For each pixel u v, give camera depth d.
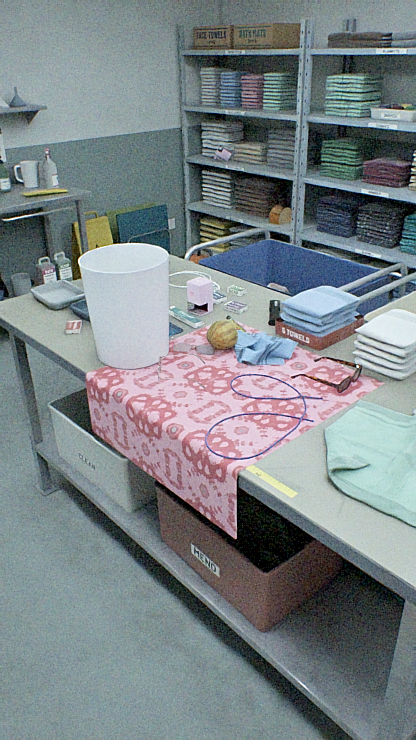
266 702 1.708
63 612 1.991
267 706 1.698
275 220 4.370
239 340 1.821
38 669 1.810
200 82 4.667
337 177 3.915
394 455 1.321
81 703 1.714
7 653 1.859
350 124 3.568
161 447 1.493
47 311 2.093
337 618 1.661
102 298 1.592
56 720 1.671
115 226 4.505
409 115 3.417
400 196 3.484
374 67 3.803
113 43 4.069
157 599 2.032
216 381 1.638
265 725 1.650
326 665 1.536
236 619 1.663
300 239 4.176
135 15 4.106
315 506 1.191
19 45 3.662
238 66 4.617
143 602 2.022
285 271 2.931
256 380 1.639
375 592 1.738
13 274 4.162
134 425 1.562
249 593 1.593
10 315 2.067
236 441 1.389
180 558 1.864
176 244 5.080
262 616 1.586
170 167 4.756
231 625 1.665
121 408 1.585
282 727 1.645
